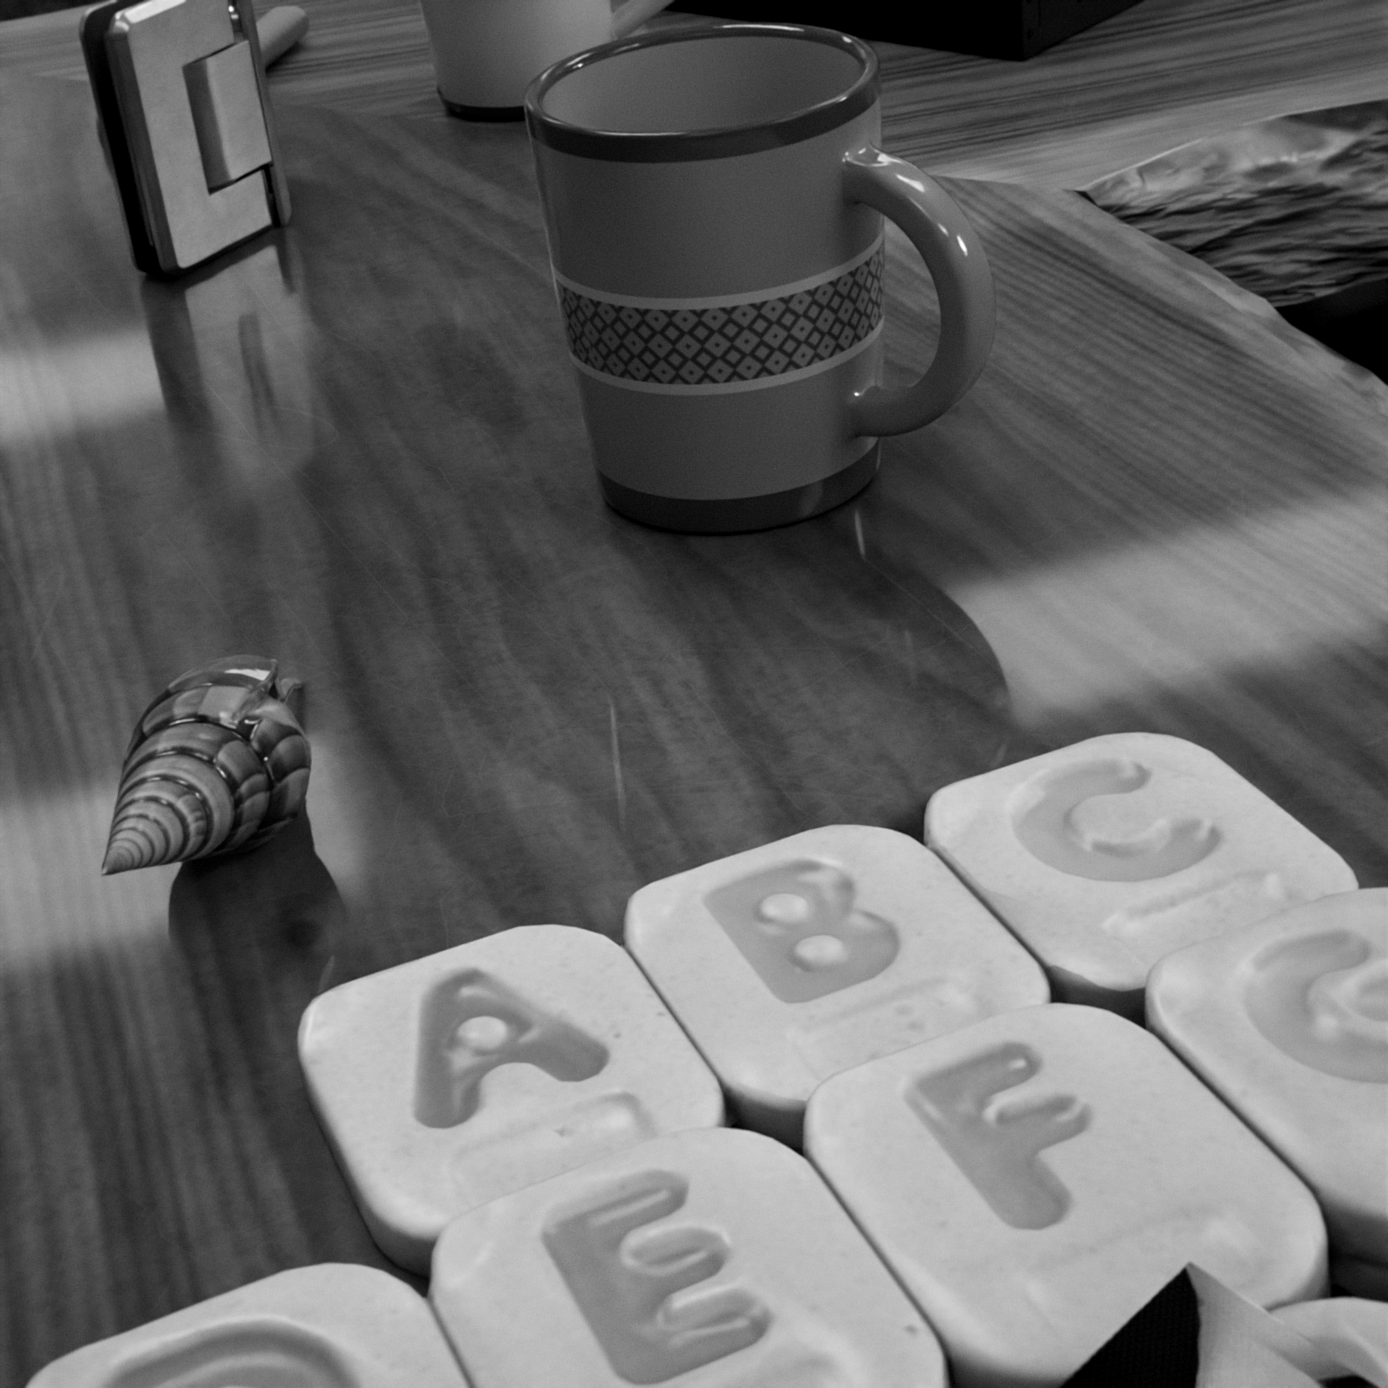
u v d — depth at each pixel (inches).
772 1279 15.28
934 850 19.67
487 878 20.67
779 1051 17.71
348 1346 15.18
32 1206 17.74
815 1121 16.38
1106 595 23.69
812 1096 16.54
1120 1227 15.37
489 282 32.46
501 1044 18.18
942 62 38.48
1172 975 17.26
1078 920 18.63
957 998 18.10
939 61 38.54
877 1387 14.47
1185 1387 13.34
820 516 25.73
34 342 32.23
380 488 27.40
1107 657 22.70
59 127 40.26
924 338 29.42
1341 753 20.97
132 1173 17.93
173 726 20.13
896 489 26.08
